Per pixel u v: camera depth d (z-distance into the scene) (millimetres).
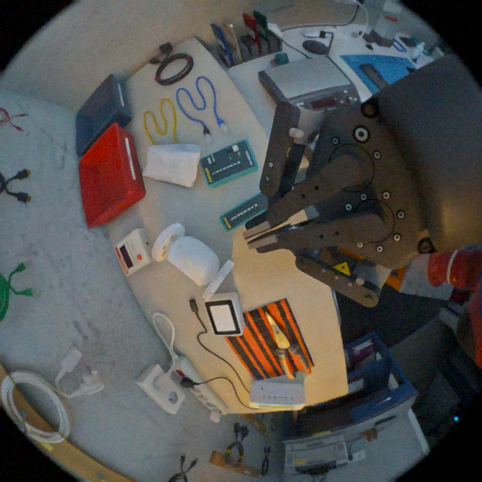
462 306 621
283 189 103
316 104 312
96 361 228
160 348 424
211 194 335
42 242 211
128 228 392
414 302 994
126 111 320
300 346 341
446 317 759
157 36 227
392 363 645
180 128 326
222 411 400
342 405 809
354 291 78
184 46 281
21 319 112
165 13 149
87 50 138
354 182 60
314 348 339
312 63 271
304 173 1007
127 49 223
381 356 1129
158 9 125
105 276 364
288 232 102
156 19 160
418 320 990
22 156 152
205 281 293
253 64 347
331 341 328
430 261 340
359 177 56
